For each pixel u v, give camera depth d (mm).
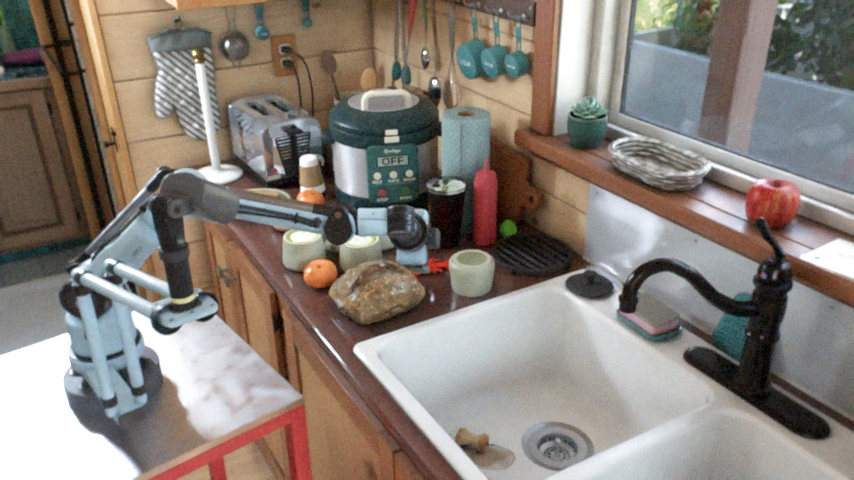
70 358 1345
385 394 1309
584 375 1578
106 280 1146
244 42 2170
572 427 1514
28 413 1375
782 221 1278
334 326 1497
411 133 1832
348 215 1231
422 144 1869
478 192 1731
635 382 1450
